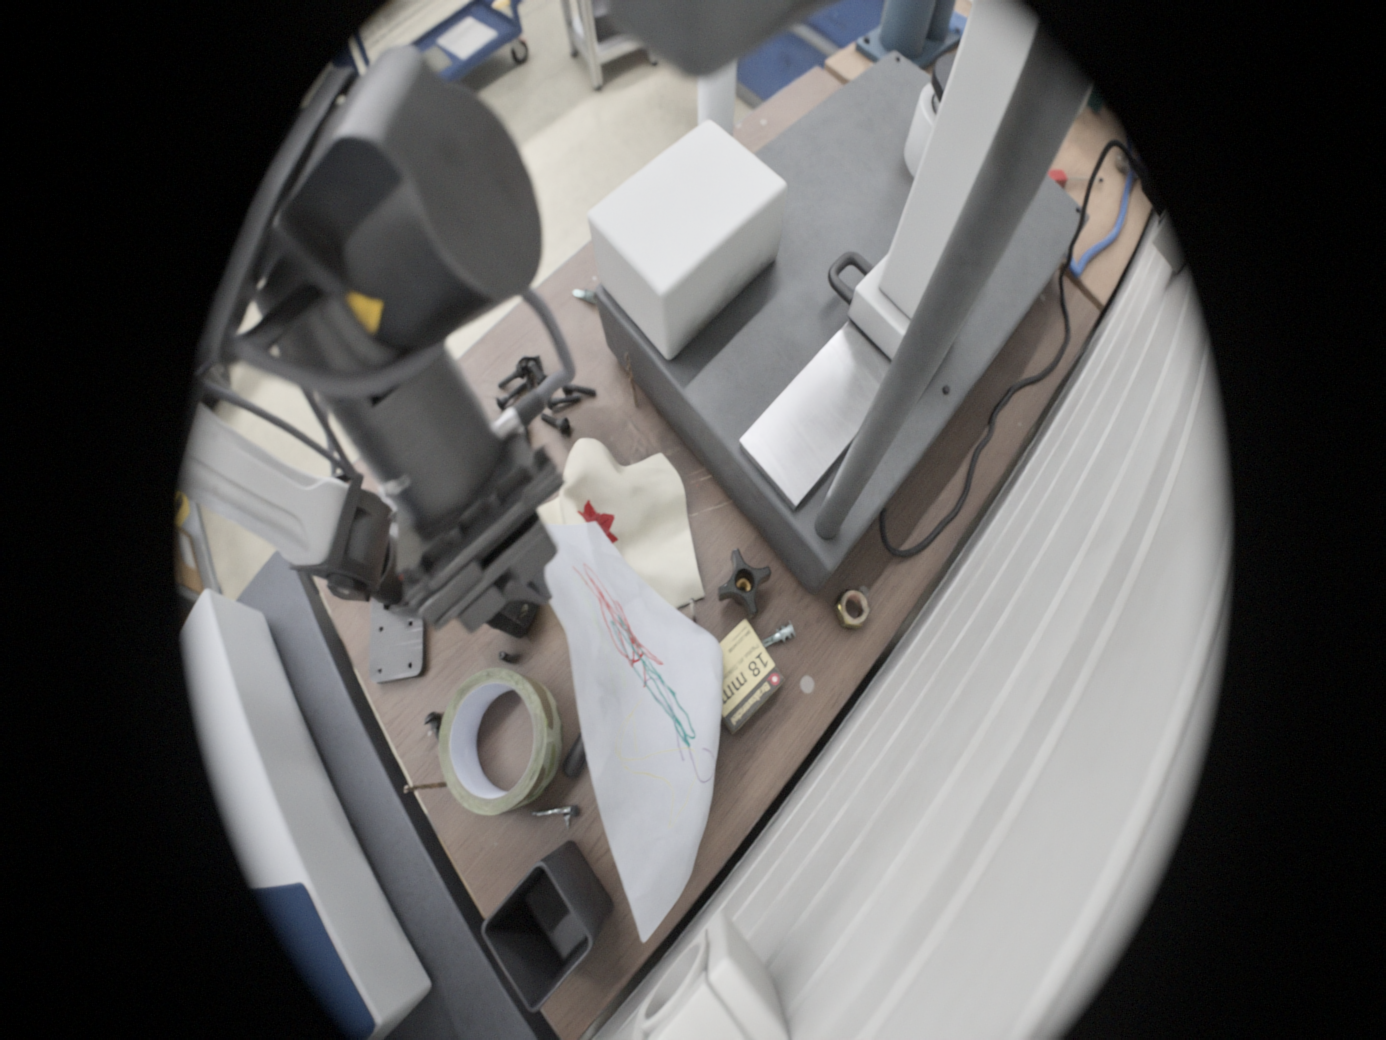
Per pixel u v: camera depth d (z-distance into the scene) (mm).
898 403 273
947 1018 124
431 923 451
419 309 142
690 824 399
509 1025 426
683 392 500
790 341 516
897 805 265
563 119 2034
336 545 389
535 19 2294
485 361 630
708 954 214
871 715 451
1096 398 447
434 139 123
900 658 505
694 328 502
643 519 543
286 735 448
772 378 503
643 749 386
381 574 450
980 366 508
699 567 552
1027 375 624
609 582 469
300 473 363
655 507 542
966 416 605
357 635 531
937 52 808
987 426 601
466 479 204
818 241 555
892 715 393
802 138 606
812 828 370
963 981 130
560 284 664
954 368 507
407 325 148
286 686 493
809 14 101
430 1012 426
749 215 456
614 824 343
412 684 517
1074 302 661
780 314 526
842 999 177
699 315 494
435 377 189
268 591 545
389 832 474
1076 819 134
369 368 170
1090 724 158
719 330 520
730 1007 186
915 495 575
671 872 383
